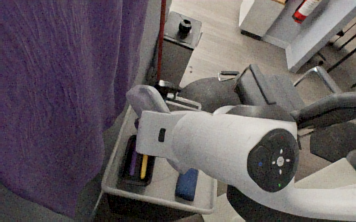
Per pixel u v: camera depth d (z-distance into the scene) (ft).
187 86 6.670
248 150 0.660
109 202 2.951
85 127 0.988
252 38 9.242
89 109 0.980
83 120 0.937
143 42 3.272
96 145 1.272
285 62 8.888
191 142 0.877
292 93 4.913
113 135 3.426
